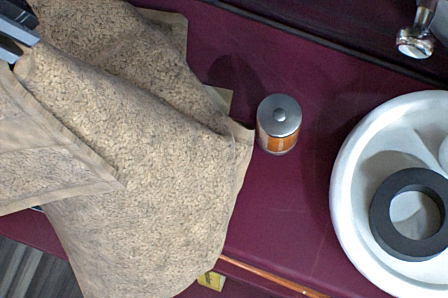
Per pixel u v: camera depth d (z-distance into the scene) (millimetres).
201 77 758
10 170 651
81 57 737
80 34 741
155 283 729
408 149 717
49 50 583
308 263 729
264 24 763
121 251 704
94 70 622
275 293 1076
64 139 604
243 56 761
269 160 744
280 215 736
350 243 701
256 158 745
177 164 667
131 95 643
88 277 765
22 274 1494
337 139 747
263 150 743
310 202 738
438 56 759
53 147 616
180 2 770
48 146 617
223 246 733
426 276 699
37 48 573
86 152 611
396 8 767
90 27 740
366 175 714
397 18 765
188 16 767
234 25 765
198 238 707
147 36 720
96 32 738
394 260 702
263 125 699
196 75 758
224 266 1081
